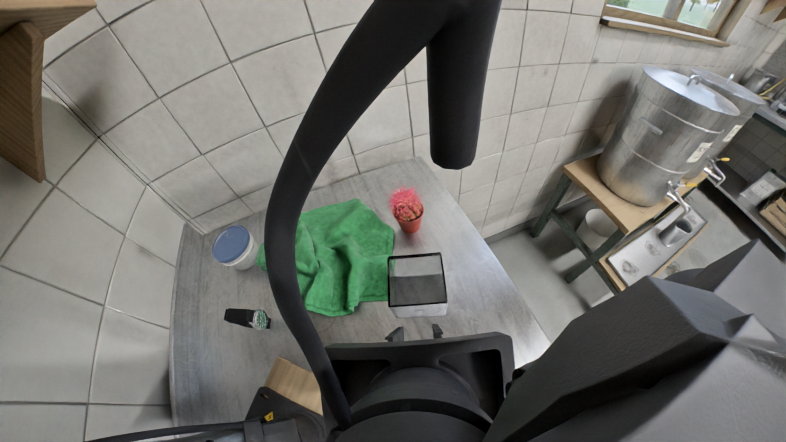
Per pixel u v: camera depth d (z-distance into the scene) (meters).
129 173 0.359
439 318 0.369
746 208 1.001
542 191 1.095
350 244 0.416
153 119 0.324
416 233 0.467
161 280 0.380
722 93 0.481
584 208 1.428
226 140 0.431
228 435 0.141
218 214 0.565
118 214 0.313
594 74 0.594
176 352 0.311
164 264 0.404
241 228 0.447
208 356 0.353
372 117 0.523
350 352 0.117
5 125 0.107
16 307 0.117
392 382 0.092
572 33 0.459
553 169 0.971
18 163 0.136
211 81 0.330
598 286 1.122
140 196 0.382
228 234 0.444
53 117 0.192
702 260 1.056
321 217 0.511
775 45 0.632
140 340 0.275
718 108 0.366
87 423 0.136
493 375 0.118
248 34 0.296
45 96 0.176
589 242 1.197
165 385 0.277
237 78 0.348
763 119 0.723
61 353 0.147
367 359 0.115
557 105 0.668
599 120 0.797
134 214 0.356
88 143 0.260
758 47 0.667
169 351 0.303
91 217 0.253
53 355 0.137
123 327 0.254
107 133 0.290
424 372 0.102
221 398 0.308
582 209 1.425
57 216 0.193
